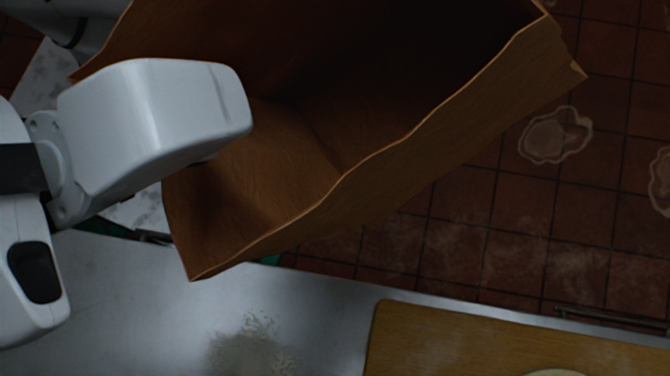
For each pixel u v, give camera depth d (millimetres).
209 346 1040
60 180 423
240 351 1037
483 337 1004
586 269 1948
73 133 401
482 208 1992
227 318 1047
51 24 960
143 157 378
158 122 379
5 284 365
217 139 400
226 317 1048
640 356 990
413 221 1993
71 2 896
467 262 1965
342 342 1034
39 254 376
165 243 1195
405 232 1987
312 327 1040
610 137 2017
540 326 1027
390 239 1985
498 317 1032
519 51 432
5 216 363
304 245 1992
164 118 380
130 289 1061
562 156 2012
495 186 2002
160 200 1210
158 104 380
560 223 1975
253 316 1046
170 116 382
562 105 2040
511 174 2007
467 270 1961
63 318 379
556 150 2016
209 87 401
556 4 2101
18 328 375
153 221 1203
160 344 1044
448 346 1003
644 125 2020
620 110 2031
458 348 1002
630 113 2028
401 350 1005
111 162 389
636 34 2073
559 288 1941
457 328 1007
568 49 2072
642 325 1120
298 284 1053
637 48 2065
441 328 1008
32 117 431
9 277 363
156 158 380
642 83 2044
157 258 1068
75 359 1044
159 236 1177
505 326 1005
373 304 1043
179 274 1062
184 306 1053
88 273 1068
